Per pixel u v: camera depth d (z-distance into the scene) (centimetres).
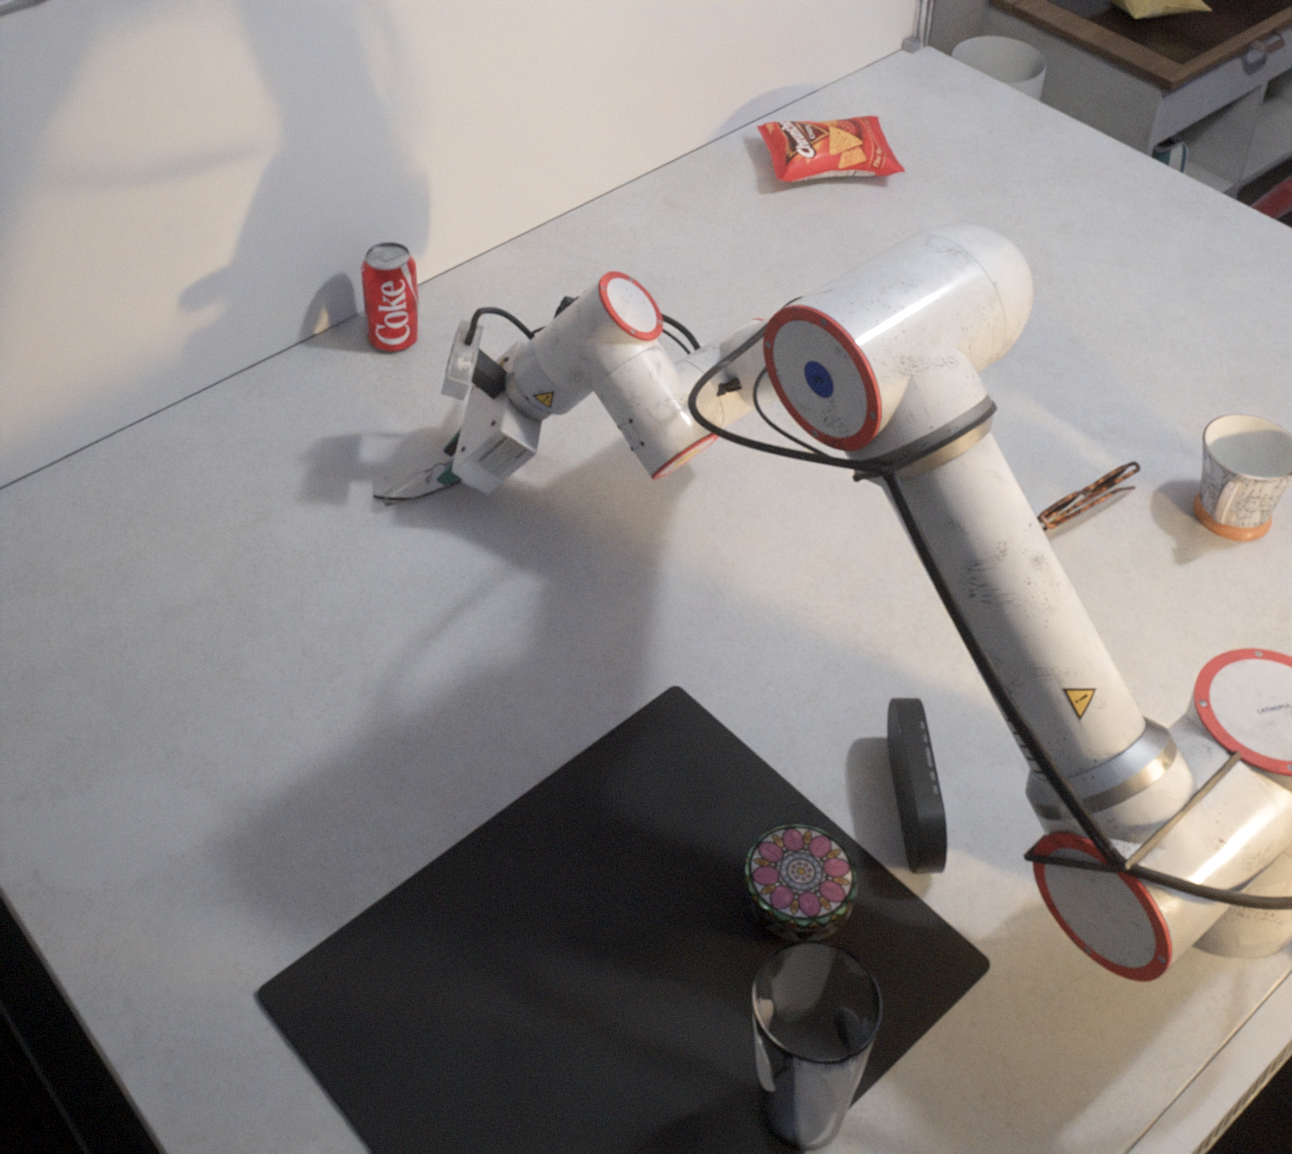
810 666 160.4
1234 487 166.9
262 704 156.8
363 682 158.9
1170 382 192.8
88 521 175.5
